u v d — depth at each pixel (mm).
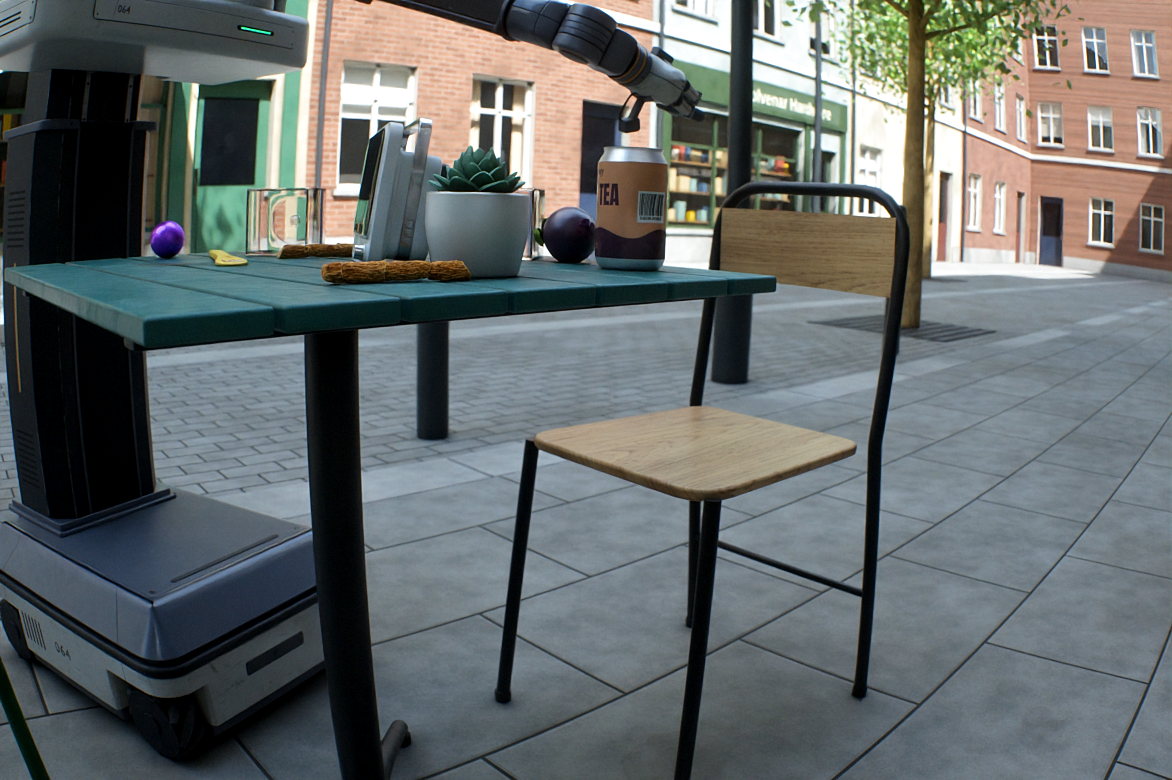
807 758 1161
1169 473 2544
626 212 800
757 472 1102
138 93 1267
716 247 1488
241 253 982
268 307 453
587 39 1007
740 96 3927
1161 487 2390
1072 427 3297
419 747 1174
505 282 640
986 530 2123
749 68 3913
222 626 1091
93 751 983
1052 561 1871
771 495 2451
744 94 3925
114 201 1246
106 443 1274
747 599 1753
